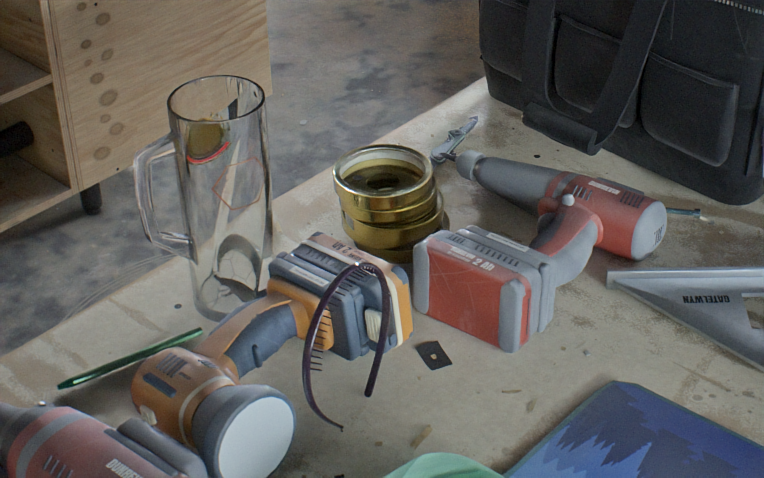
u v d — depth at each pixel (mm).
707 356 1048
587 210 1159
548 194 1187
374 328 1013
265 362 1038
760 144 1188
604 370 1033
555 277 1063
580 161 1321
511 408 993
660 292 1107
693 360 1044
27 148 2812
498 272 1033
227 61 3005
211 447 872
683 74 1203
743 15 1143
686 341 1065
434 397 1003
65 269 2680
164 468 832
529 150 1340
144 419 937
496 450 951
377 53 3593
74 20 2610
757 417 982
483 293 1041
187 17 2861
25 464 845
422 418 982
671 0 1183
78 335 1062
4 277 2648
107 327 1073
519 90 1389
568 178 1193
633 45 1206
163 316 1088
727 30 1160
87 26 2642
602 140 1236
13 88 2548
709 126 1194
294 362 1039
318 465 935
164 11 2801
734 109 1178
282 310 1020
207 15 2908
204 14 2900
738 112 1187
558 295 1122
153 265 2700
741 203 1241
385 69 3508
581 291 1127
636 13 1201
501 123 1389
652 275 1122
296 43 3645
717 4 1155
